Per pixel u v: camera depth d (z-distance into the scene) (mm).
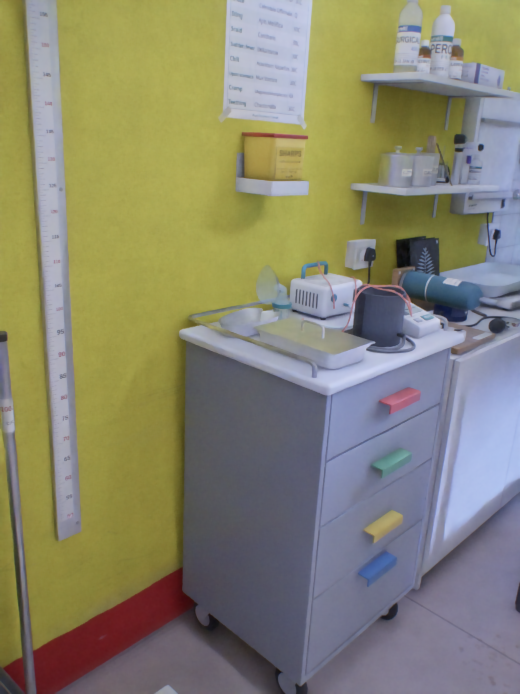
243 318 1586
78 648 1605
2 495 1332
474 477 2081
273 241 1739
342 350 1294
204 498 1623
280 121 1638
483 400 1961
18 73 1133
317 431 1295
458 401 1822
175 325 1559
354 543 1508
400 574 1759
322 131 1767
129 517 1615
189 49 1381
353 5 1725
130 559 1657
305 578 1410
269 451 1411
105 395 1459
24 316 1263
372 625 1869
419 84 1845
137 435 1562
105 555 1589
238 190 1578
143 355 1510
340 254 1979
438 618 1911
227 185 1563
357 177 1940
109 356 1439
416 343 1511
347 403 1320
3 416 1198
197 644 1764
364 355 1405
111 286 1394
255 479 1465
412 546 1769
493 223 2683
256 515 1488
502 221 2788
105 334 1415
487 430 2055
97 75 1242
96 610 1616
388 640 1816
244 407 1442
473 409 1920
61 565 1495
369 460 1455
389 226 2140
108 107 1277
